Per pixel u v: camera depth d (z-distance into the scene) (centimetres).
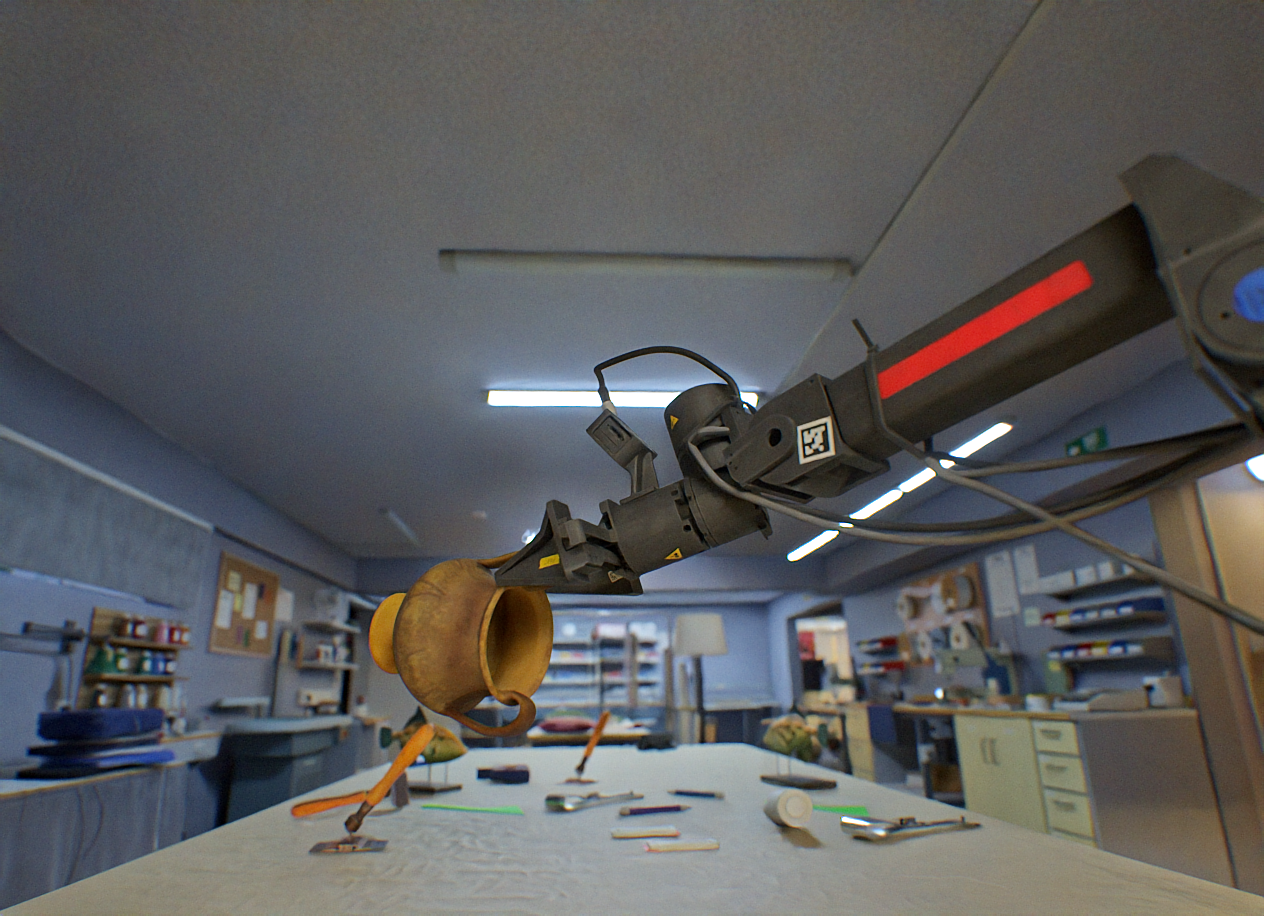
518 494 485.3
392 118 166.7
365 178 186.1
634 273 223.3
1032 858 88.7
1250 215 29.7
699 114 167.3
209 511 408.1
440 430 365.8
